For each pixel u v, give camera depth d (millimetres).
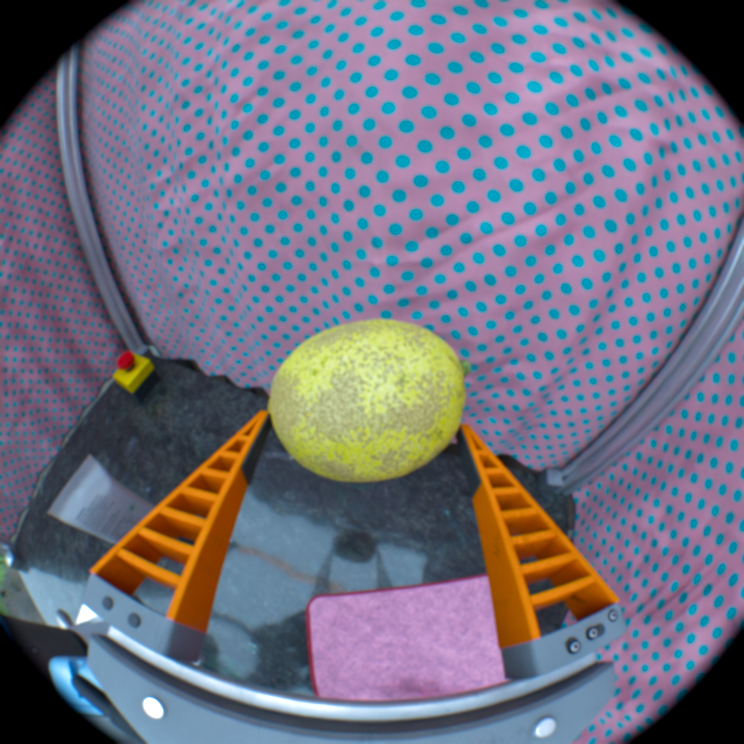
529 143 121
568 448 306
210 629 185
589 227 148
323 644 198
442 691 152
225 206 217
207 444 361
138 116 130
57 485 238
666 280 133
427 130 136
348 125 147
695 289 114
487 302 222
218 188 207
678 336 151
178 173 190
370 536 298
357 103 131
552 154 119
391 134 141
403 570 269
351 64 107
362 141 153
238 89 123
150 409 388
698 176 59
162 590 202
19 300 163
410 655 191
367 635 209
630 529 183
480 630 209
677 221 98
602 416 250
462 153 147
